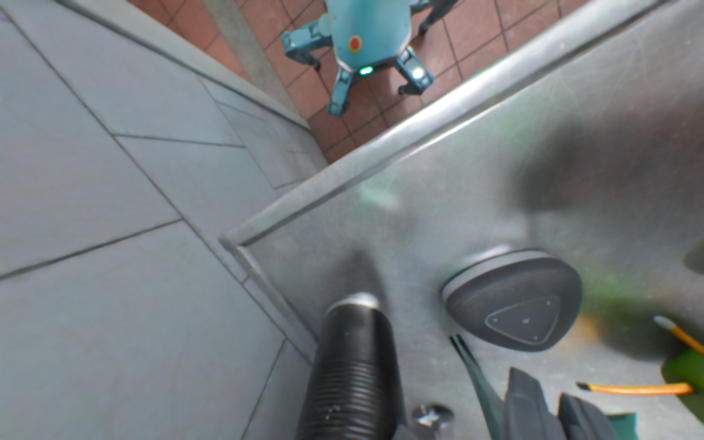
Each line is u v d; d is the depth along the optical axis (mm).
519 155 145
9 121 119
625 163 137
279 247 212
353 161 156
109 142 161
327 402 133
